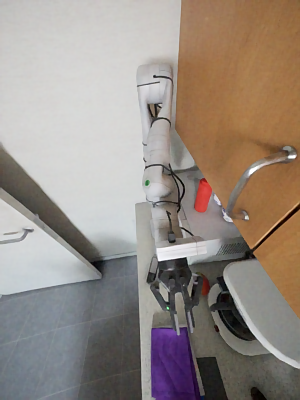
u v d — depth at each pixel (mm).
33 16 456
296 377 509
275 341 341
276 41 183
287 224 194
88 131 675
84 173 835
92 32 478
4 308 1507
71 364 1198
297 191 175
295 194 178
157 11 466
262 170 217
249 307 377
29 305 1490
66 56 507
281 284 222
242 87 236
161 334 568
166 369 515
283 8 177
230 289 414
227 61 266
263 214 228
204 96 361
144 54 520
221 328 548
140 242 845
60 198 952
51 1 442
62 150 726
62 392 1128
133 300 1407
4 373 1235
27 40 482
